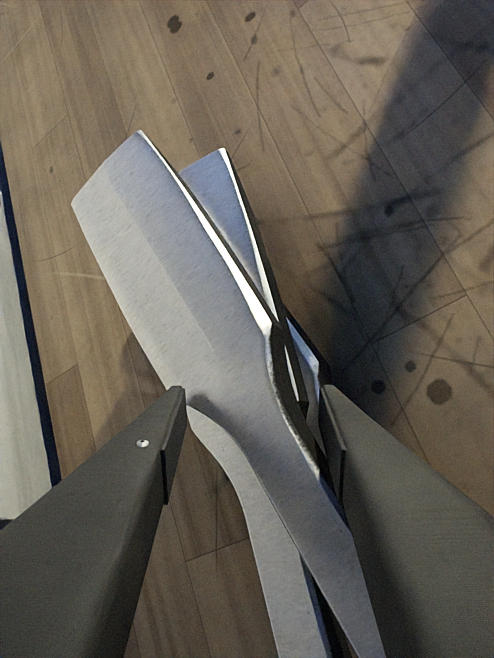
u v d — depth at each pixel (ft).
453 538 0.324
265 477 0.536
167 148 1.057
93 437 1.016
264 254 0.697
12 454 1.044
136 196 0.724
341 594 0.476
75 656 0.249
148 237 0.694
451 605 0.272
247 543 0.793
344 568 0.479
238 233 0.695
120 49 1.207
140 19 1.188
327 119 0.860
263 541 0.587
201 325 0.618
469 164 0.719
